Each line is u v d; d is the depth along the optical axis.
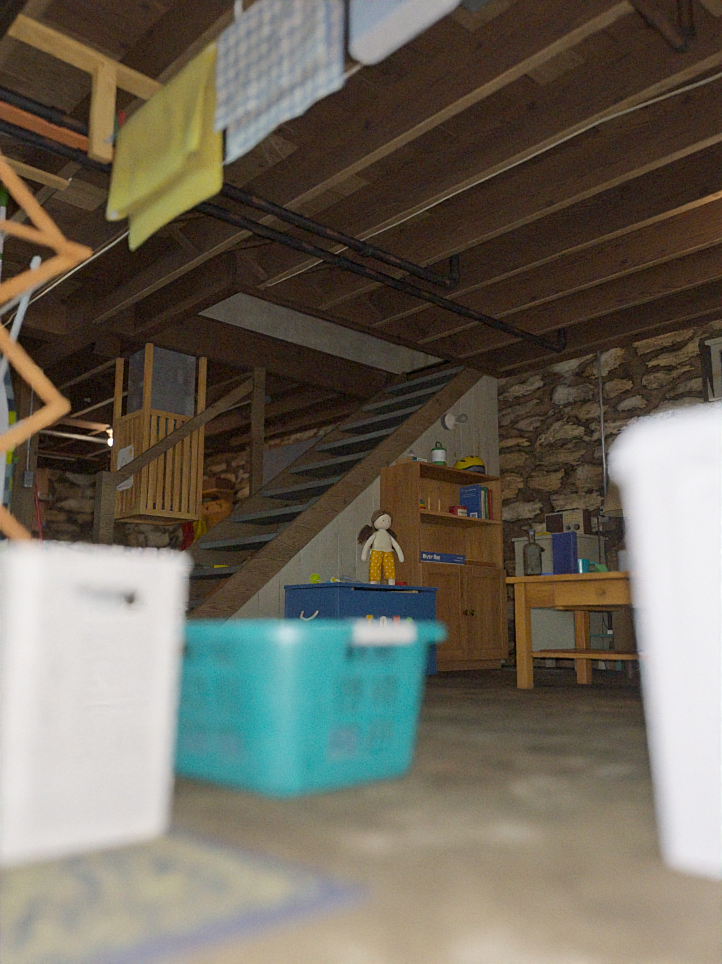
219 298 4.573
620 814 1.092
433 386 6.350
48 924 0.665
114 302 4.732
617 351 5.345
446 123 3.381
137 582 0.962
